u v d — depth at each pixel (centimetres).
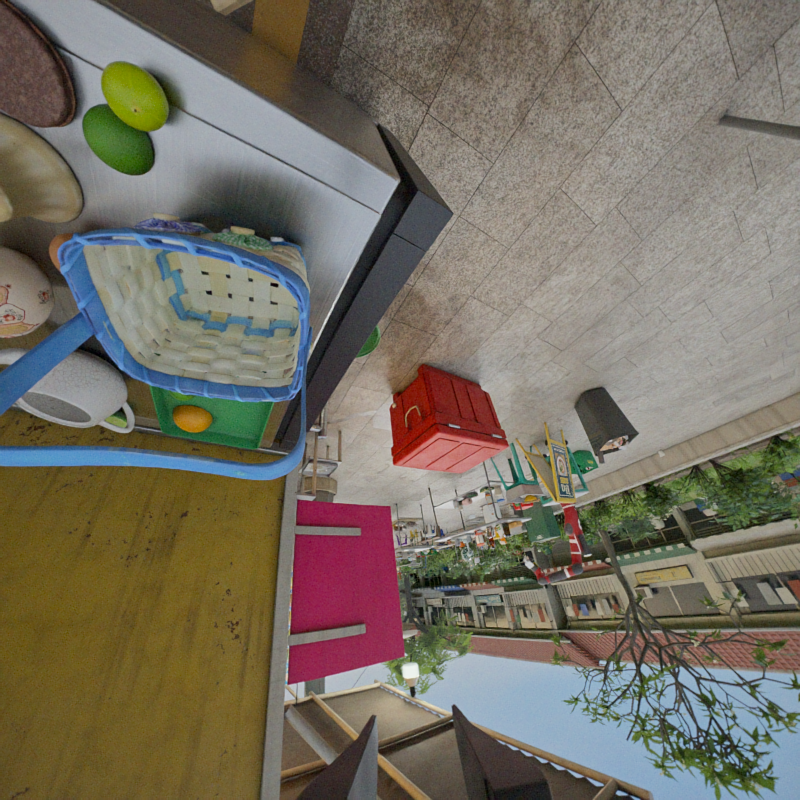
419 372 173.8
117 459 13.3
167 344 26.4
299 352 24.2
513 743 92.0
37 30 12.0
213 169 19.9
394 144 44.7
